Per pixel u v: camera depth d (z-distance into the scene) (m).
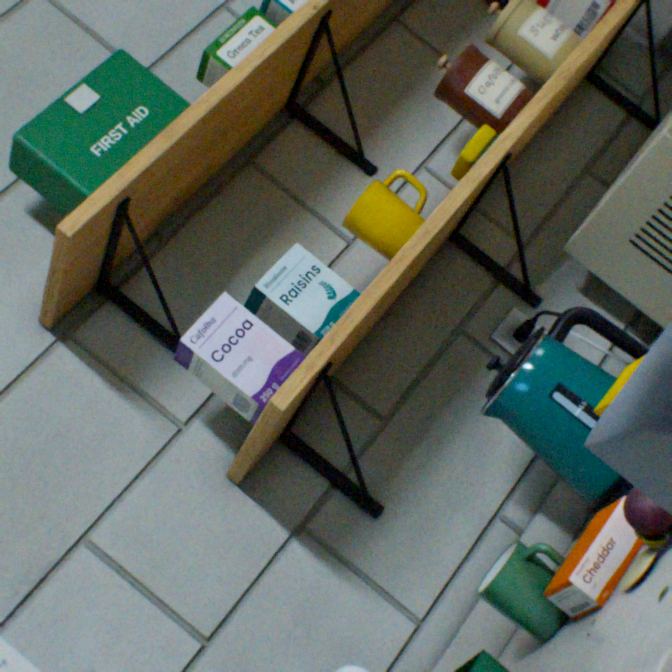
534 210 2.075
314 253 1.923
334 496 1.757
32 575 1.599
